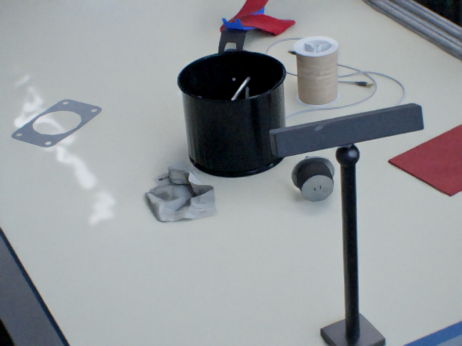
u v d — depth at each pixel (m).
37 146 1.860
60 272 1.552
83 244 1.605
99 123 1.910
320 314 1.428
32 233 1.640
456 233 1.554
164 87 2.005
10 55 2.174
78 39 2.212
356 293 1.333
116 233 1.622
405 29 2.128
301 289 1.476
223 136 1.688
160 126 1.884
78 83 2.047
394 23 2.155
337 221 1.602
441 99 1.883
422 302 1.432
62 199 1.713
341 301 1.447
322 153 1.766
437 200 1.627
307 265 1.519
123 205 1.684
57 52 2.168
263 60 1.775
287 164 1.746
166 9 2.304
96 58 2.131
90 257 1.577
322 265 1.516
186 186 1.685
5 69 2.123
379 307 1.431
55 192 1.732
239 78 1.813
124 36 2.207
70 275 1.544
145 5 2.330
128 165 1.783
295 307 1.445
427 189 1.654
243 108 1.662
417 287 1.459
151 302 1.478
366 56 2.044
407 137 1.786
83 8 2.344
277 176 1.719
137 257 1.567
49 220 1.666
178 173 1.658
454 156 1.718
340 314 1.425
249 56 1.786
